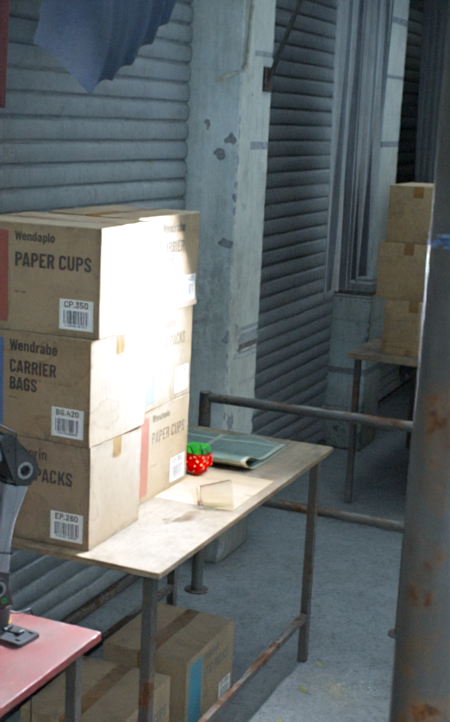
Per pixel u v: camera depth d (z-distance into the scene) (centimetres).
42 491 305.7
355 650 436.3
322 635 448.0
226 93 475.2
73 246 290.2
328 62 629.6
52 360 297.5
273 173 581.1
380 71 601.9
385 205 683.5
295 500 606.7
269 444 406.9
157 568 294.1
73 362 294.7
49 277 294.4
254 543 542.6
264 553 530.5
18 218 304.0
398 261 575.9
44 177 390.3
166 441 351.8
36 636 261.1
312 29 601.5
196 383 503.9
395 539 555.3
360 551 537.8
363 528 568.6
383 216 682.6
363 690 405.7
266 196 573.1
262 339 593.9
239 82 472.1
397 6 654.0
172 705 365.0
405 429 434.6
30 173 382.5
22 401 303.8
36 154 384.2
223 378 498.1
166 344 342.6
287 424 646.1
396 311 580.8
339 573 510.5
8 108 366.6
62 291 293.7
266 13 485.9
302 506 458.1
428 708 77.4
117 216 321.9
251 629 450.8
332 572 511.3
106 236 288.9
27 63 373.6
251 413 529.5
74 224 293.7
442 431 73.5
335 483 638.0
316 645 439.2
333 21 629.7
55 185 398.9
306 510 457.1
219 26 471.5
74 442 298.8
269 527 564.8
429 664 76.8
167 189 474.3
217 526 326.2
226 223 485.1
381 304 703.1
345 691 404.5
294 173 605.5
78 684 266.0
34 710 327.4
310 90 610.0
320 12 608.5
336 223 566.1
